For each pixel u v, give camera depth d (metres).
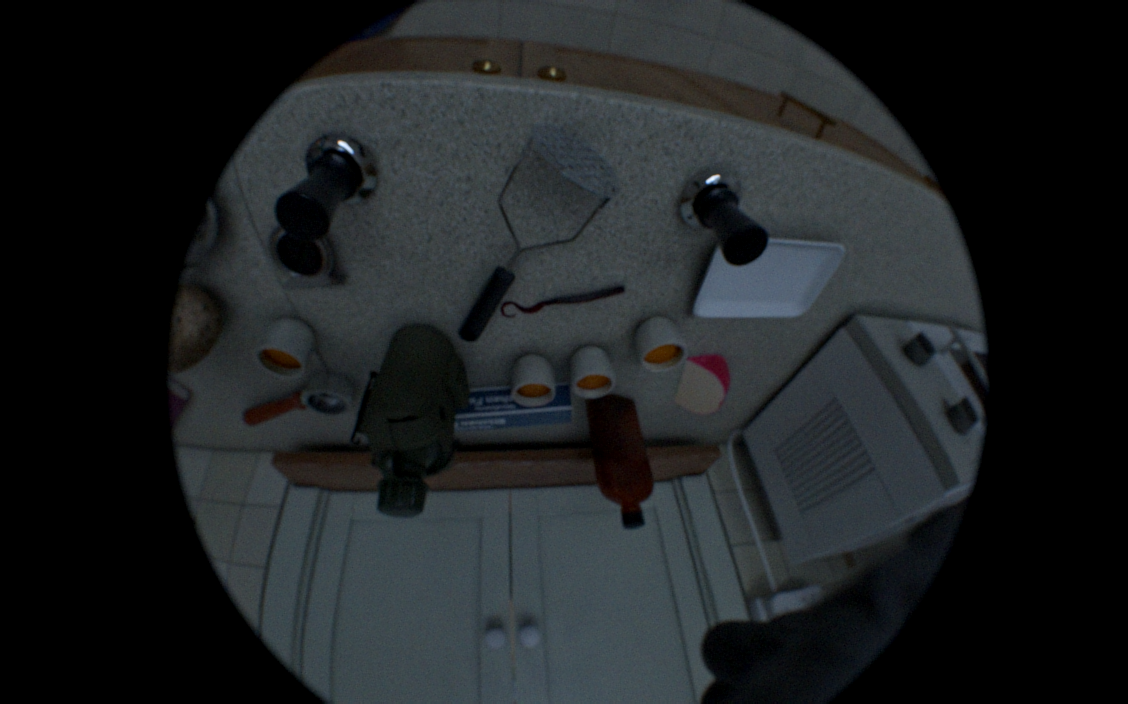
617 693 0.512
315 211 0.222
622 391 0.599
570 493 0.703
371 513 0.618
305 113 0.238
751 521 0.654
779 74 0.941
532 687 0.496
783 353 0.563
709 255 0.399
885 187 0.339
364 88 0.235
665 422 0.702
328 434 0.610
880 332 0.463
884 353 0.436
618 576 0.627
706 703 0.077
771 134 0.296
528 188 0.319
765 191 0.341
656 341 0.428
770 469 0.657
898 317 0.519
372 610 0.530
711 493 0.744
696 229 0.371
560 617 0.572
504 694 0.484
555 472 0.655
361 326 0.425
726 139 0.298
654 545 0.671
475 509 0.655
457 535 0.629
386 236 0.338
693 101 0.515
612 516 0.694
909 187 0.337
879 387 0.442
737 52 0.894
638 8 0.797
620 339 0.496
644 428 0.713
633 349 0.516
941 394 0.404
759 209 0.357
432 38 0.661
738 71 0.938
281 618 0.468
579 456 0.642
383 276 0.374
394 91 0.242
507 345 0.481
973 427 0.378
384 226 0.329
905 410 0.404
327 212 0.226
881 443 0.437
